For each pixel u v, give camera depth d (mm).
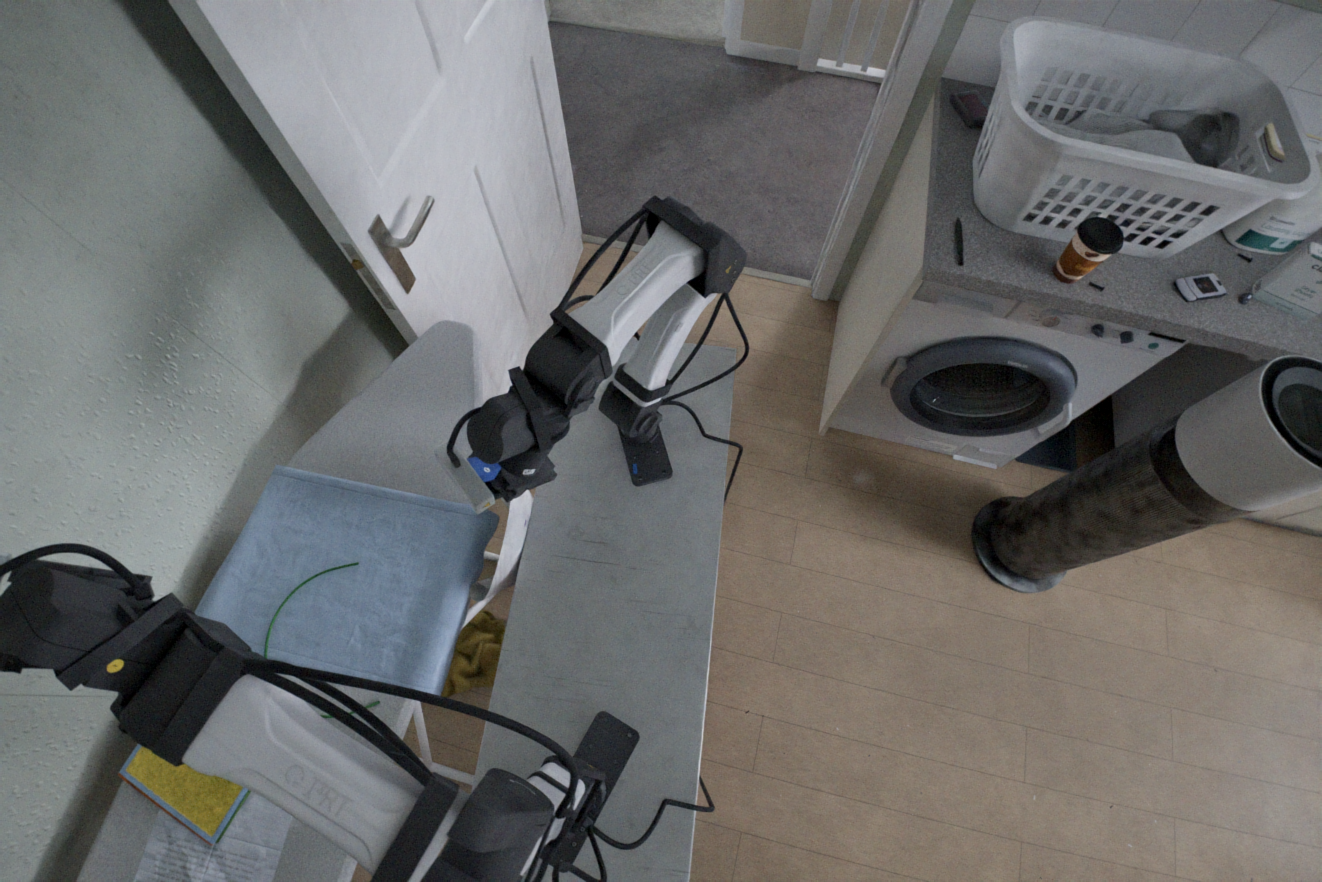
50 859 755
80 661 348
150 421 791
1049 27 1048
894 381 1552
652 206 650
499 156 1404
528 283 1761
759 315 2149
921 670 1652
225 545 979
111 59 626
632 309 633
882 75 2673
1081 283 1098
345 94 848
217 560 968
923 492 1871
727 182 2423
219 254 838
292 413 1070
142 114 678
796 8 2517
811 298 2181
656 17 2901
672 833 756
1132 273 1109
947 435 1791
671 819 763
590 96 2648
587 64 2744
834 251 1936
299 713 395
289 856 741
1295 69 1103
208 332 852
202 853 739
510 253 1579
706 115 2594
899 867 1455
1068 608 1719
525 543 915
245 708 371
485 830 366
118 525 776
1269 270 1118
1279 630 1682
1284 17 1032
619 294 634
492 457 612
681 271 657
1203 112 1055
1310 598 1720
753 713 1609
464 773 1531
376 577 891
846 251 1922
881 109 1465
